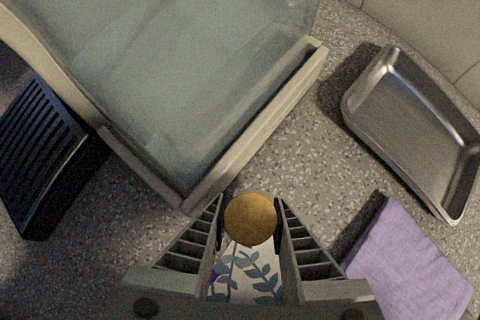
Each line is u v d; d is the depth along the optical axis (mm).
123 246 195
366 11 265
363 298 69
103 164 215
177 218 202
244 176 211
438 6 184
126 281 72
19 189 170
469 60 199
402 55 220
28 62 95
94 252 193
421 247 178
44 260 188
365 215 200
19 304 173
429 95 223
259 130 169
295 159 215
